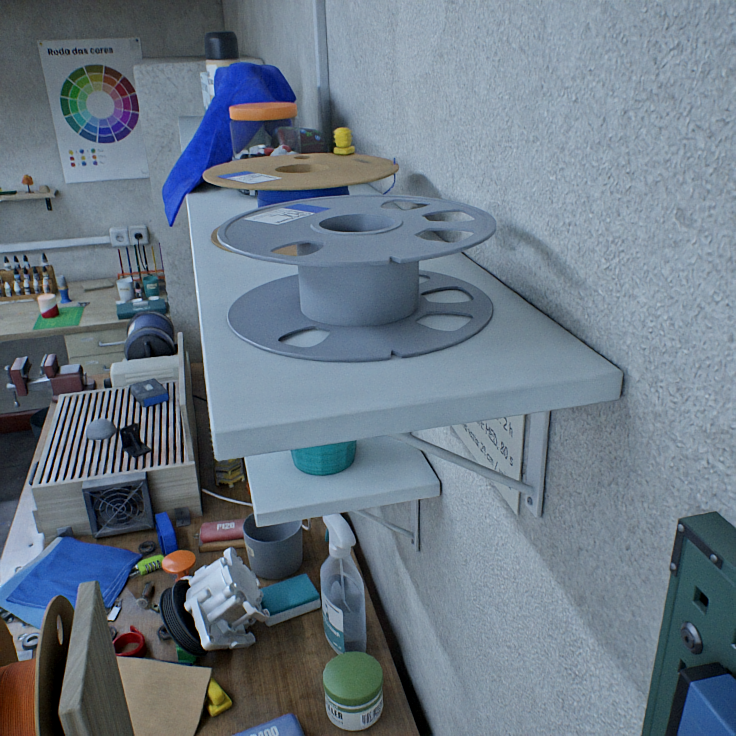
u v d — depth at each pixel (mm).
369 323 515
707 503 386
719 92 339
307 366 463
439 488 859
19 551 1442
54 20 3079
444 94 688
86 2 3080
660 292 403
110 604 1293
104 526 1447
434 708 1043
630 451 453
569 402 441
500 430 651
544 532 595
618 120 420
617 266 441
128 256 3277
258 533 1404
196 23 3211
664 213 390
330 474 877
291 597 1260
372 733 1045
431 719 1070
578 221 479
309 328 519
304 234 506
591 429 497
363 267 497
